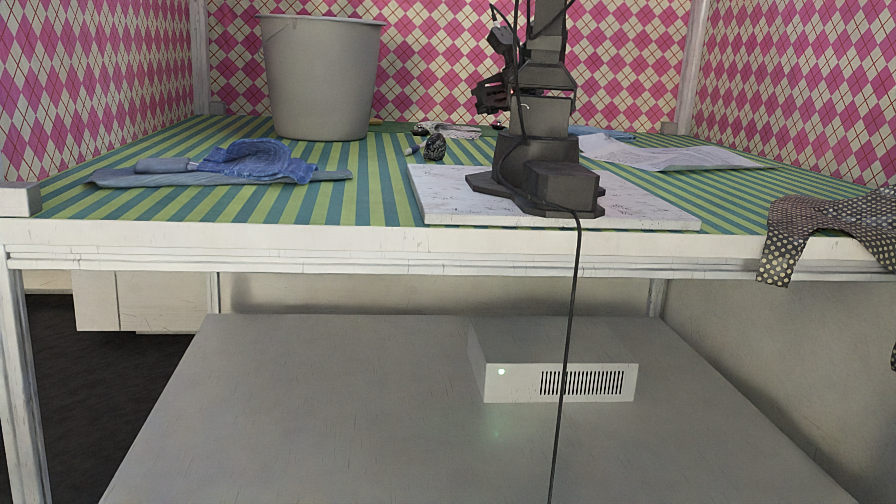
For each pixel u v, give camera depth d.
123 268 0.838
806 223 0.954
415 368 1.792
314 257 0.863
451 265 0.892
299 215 0.881
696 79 2.037
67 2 1.075
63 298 2.715
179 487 1.271
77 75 1.117
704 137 1.994
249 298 2.299
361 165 1.264
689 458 1.457
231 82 1.925
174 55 1.689
